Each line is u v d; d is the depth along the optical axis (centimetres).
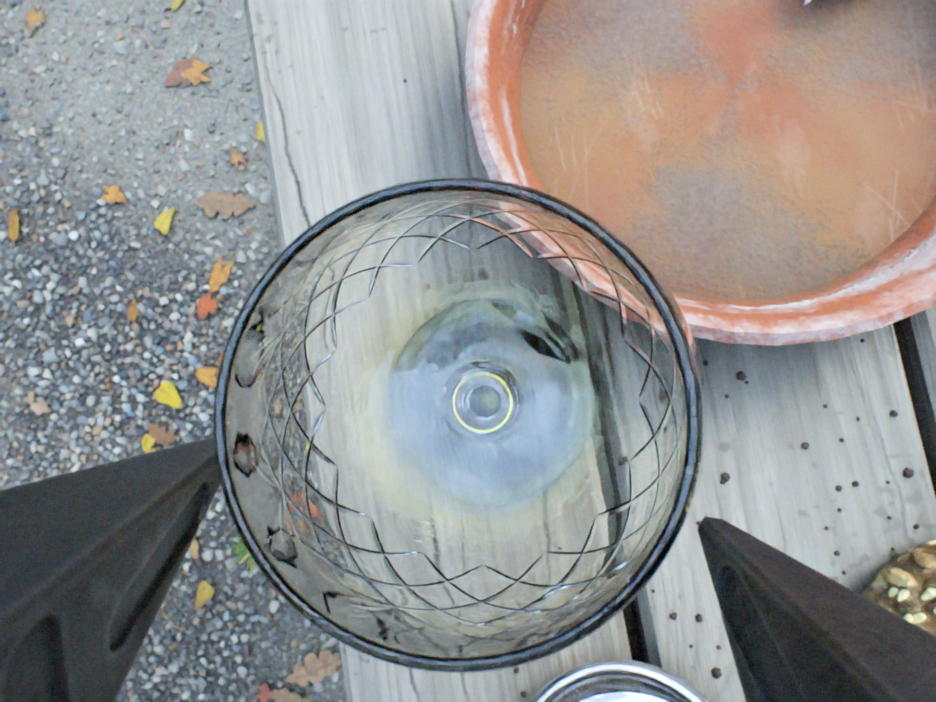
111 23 113.6
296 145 21.2
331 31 21.3
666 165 19.1
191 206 110.0
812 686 6.8
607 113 19.5
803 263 18.5
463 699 19.2
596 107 19.5
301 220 20.9
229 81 110.6
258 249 108.2
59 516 6.5
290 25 21.5
